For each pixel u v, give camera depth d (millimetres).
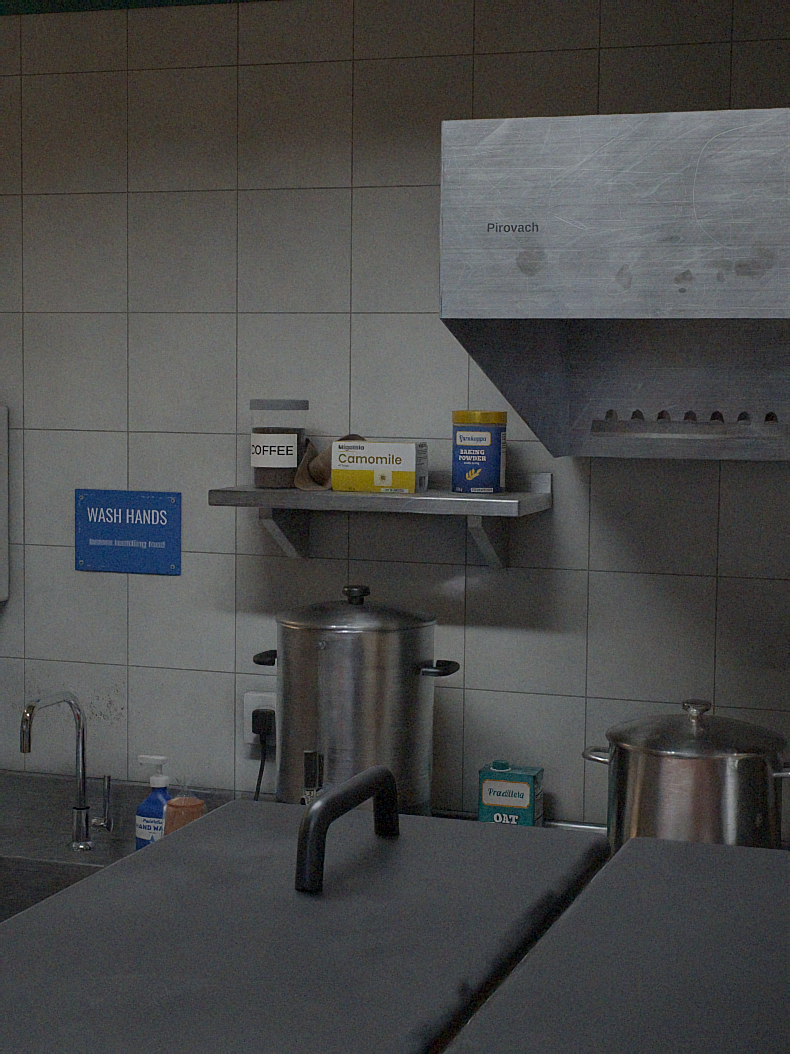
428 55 2891
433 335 2921
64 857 3036
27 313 3154
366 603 2750
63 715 3188
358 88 2932
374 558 2981
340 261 2963
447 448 2927
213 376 3050
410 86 2904
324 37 2945
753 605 2788
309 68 2957
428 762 2722
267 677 3057
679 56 2765
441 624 2952
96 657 3159
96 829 3067
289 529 2930
